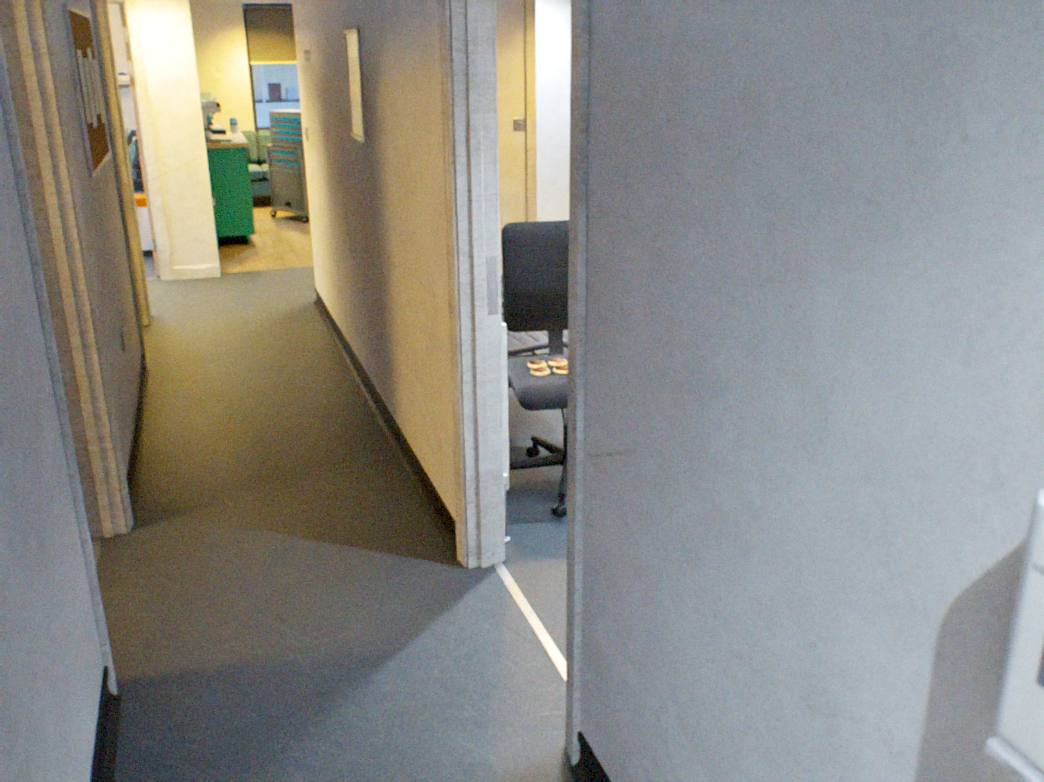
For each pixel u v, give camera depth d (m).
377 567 3.238
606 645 2.068
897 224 1.057
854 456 1.176
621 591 1.950
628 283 1.746
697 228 1.481
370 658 2.751
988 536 0.982
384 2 3.459
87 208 3.495
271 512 3.636
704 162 1.438
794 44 1.195
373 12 3.669
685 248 1.525
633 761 1.996
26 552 1.793
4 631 1.560
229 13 11.041
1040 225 0.877
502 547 3.243
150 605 3.029
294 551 3.348
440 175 2.973
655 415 1.702
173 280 7.416
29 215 2.170
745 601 1.473
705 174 1.439
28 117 2.981
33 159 3.021
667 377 1.639
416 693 2.598
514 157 6.740
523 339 4.194
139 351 5.138
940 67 0.971
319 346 5.698
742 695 1.517
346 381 5.083
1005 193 0.911
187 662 2.742
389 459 4.099
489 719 2.494
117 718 2.511
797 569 1.325
